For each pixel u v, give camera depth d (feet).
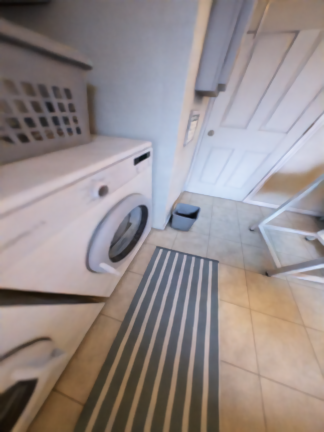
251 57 2.758
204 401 1.778
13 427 1.066
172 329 2.335
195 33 1.141
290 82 2.893
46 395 1.665
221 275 3.177
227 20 1.293
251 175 4.820
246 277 3.181
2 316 0.786
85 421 1.612
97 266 1.452
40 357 1.038
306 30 2.364
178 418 1.668
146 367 1.976
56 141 1.178
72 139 1.313
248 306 2.704
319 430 1.674
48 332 1.241
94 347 2.111
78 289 1.457
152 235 4.022
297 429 1.670
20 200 0.656
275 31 2.458
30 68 0.819
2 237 0.634
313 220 5.160
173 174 2.554
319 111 3.094
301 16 2.278
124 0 1.079
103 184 1.090
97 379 1.861
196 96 2.005
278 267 3.021
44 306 1.075
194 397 1.798
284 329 2.449
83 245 1.259
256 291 2.944
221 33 1.360
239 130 3.813
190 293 2.811
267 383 1.941
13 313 0.844
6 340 0.867
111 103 1.711
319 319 2.608
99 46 1.328
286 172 4.373
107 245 1.404
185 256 3.508
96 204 1.221
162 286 2.884
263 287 3.022
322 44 2.430
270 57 2.694
